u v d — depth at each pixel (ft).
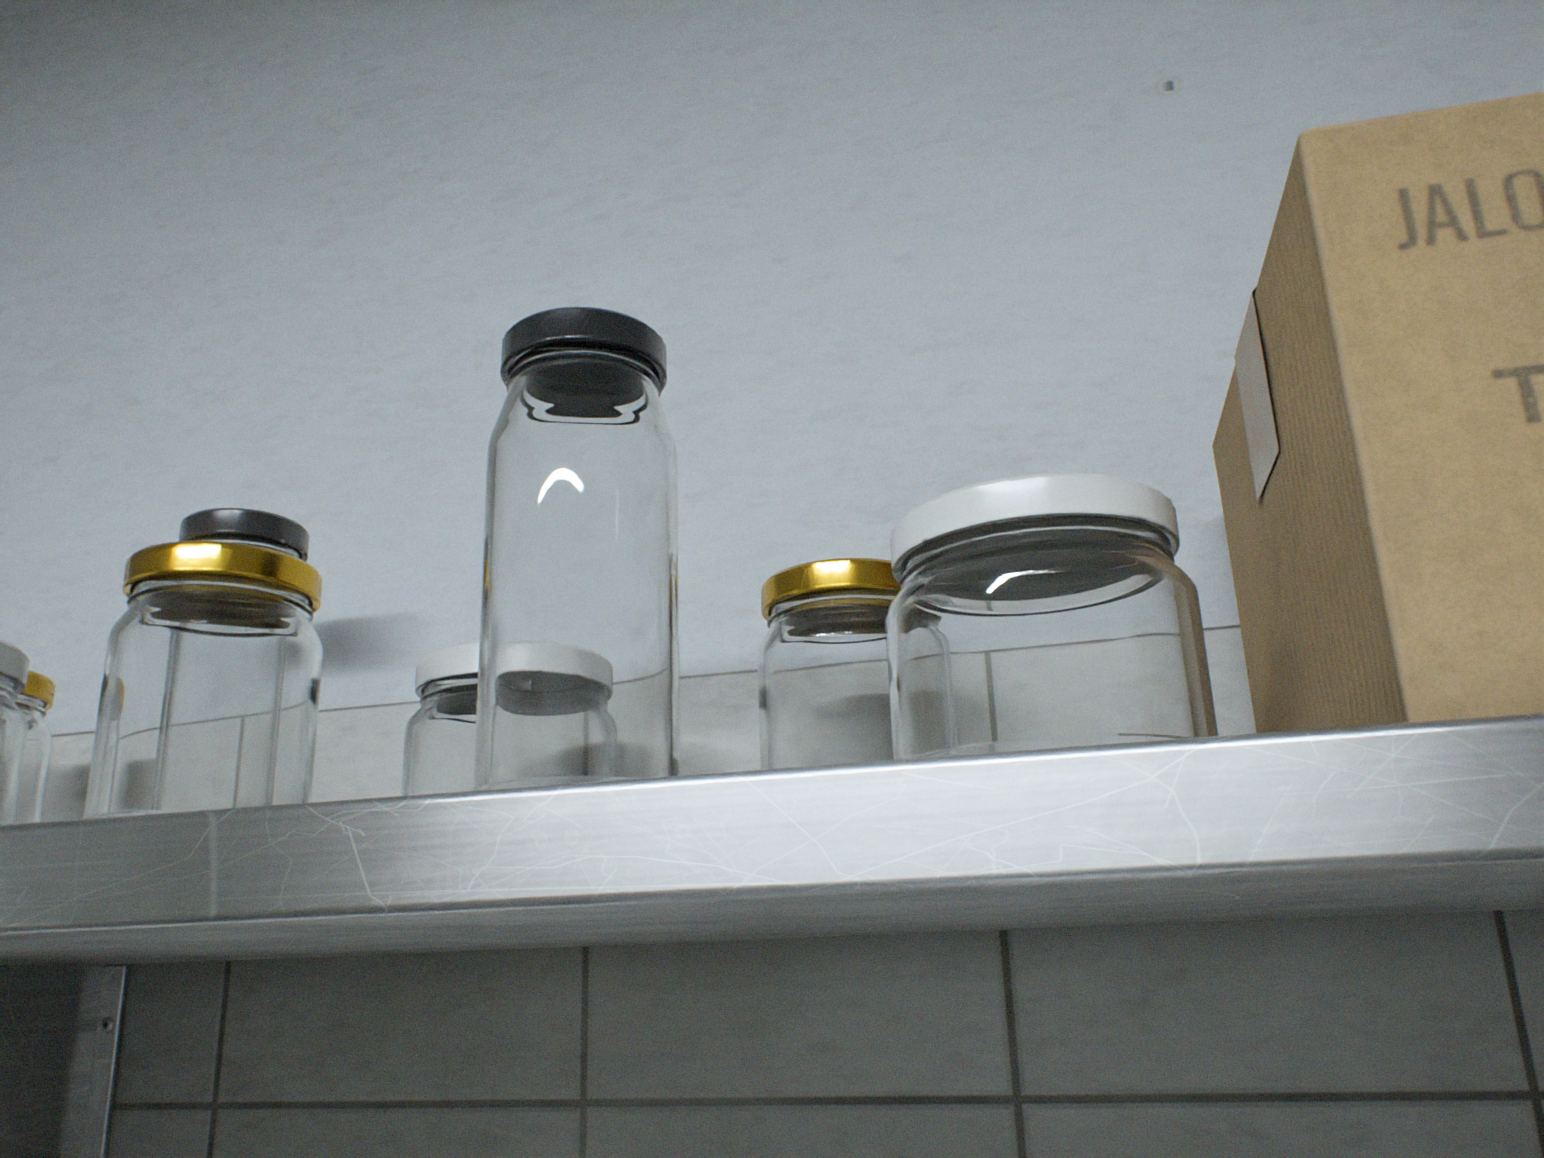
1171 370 2.014
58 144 2.852
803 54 2.384
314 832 1.057
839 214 2.260
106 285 2.684
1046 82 2.228
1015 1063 1.772
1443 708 0.954
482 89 2.568
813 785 0.957
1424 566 0.991
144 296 2.646
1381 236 1.078
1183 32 2.186
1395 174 1.091
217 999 2.123
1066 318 2.087
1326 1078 1.669
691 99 2.422
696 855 0.965
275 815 1.071
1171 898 1.132
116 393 2.587
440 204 2.509
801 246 2.261
